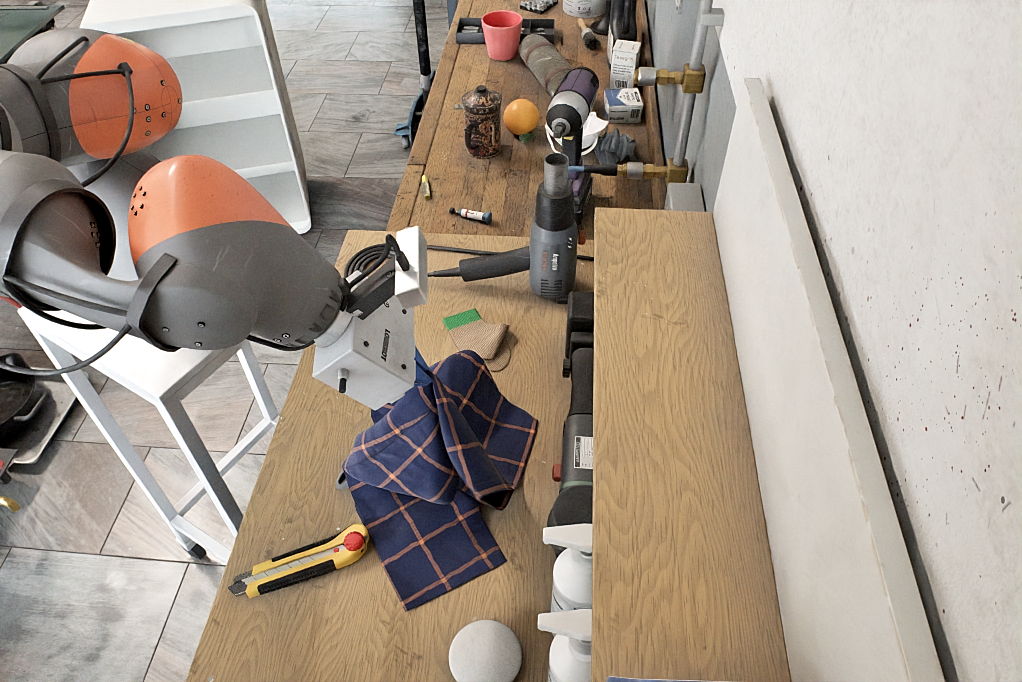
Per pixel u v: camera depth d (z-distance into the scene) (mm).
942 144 385
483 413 1044
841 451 428
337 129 3296
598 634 512
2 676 1675
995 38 338
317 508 962
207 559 1880
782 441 541
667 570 544
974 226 351
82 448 2119
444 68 1892
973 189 353
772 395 573
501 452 1016
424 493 922
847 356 467
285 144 2637
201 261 617
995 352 329
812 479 474
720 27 988
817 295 505
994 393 328
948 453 365
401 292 692
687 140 1115
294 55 3804
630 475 601
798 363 514
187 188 626
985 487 331
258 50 2557
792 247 541
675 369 678
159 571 1857
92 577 1846
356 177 3040
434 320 1196
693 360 685
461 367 1032
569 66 1746
